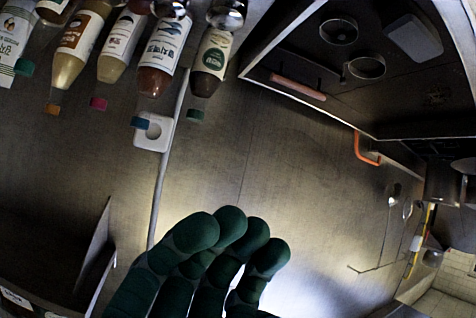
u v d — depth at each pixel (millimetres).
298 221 599
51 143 373
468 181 527
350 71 364
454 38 144
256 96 540
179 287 80
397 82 344
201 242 71
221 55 345
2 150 309
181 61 459
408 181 857
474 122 262
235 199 531
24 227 302
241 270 544
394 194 667
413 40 161
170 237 77
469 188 506
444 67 210
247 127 535
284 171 575
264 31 341
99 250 361
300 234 604
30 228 315
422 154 759
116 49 283
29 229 309
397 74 318
